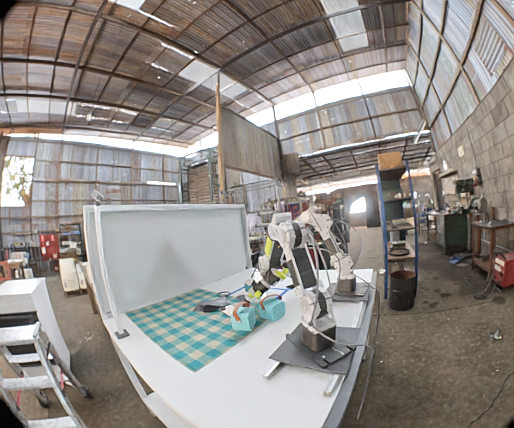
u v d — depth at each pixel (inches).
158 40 116.82
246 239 67.89
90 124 203.53
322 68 201.38
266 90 248.13
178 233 46.72
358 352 17.33
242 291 44.76
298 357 17.61
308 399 11.82
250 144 221.35
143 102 208.46
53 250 165.14
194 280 48.53
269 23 125.11
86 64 101.11
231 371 16.95
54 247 167.36
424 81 137.71
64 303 79.02
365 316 25.13
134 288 34.27
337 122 242.91
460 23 35.89
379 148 228.54
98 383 28.99
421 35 89.60
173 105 222.05
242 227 68.52
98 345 49.42
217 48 150.58
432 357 32.63
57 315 60.72
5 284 20.38
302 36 144.80
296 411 10.54
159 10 83.89
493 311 32.81
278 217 26.08
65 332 48.77
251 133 226.68
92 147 232.99
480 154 75.13
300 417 9.76
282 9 108.24
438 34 63.73
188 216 50.06
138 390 24.78
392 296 70.30
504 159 49.09
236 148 196.83
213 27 120.83
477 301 44.66
